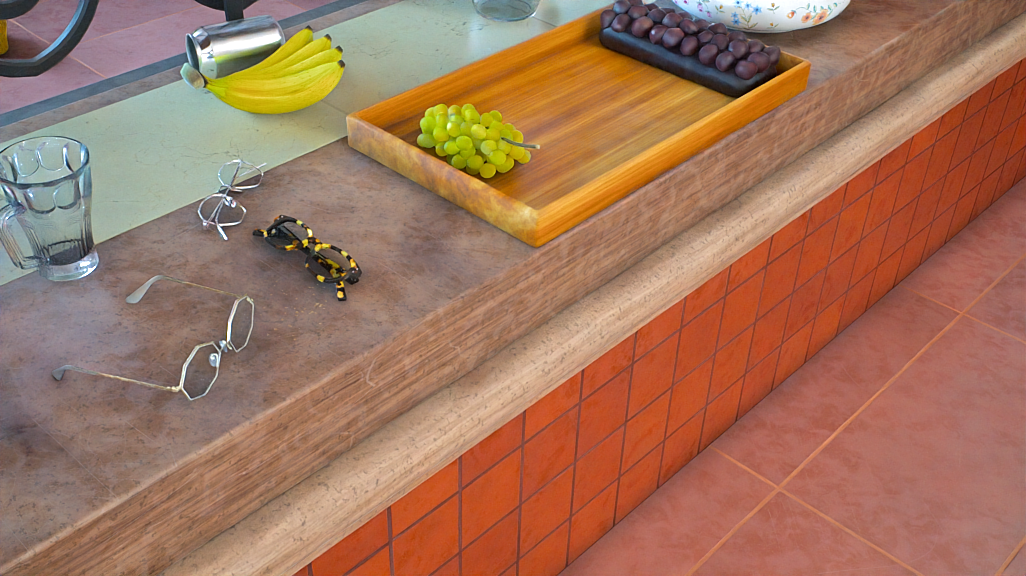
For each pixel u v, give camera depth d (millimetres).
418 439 1078
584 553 1608
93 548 864
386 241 1152
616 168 1202
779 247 1652
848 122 1586
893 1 1696
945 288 2148
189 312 1050
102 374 932
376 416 1060
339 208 1200
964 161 2126
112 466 889
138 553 903
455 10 1632
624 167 1207
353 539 1158
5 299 1059
